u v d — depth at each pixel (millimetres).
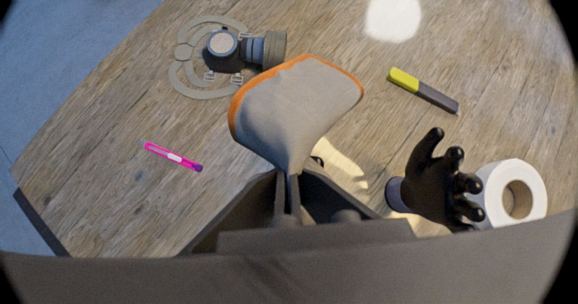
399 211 485
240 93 93
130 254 484
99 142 528
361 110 542
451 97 548
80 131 533
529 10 602
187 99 546
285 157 84
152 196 507
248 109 89
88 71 1388
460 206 329
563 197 503
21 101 1356
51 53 1415
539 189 455
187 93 546
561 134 533
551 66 568
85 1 1487
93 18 1459
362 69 560
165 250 487
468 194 502
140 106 543
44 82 1378
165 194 508
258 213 86
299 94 97
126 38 576
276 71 106
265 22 582
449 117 539
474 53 570
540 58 572
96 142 528
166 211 501
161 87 552
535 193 453
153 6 1468
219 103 544
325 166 519
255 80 98
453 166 329
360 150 525
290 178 80
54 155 522
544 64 569
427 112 541
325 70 116
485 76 559
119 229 493
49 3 1494
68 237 489
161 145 527
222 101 545
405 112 541
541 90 554
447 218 350
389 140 529
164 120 537
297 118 87
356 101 117
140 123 536
